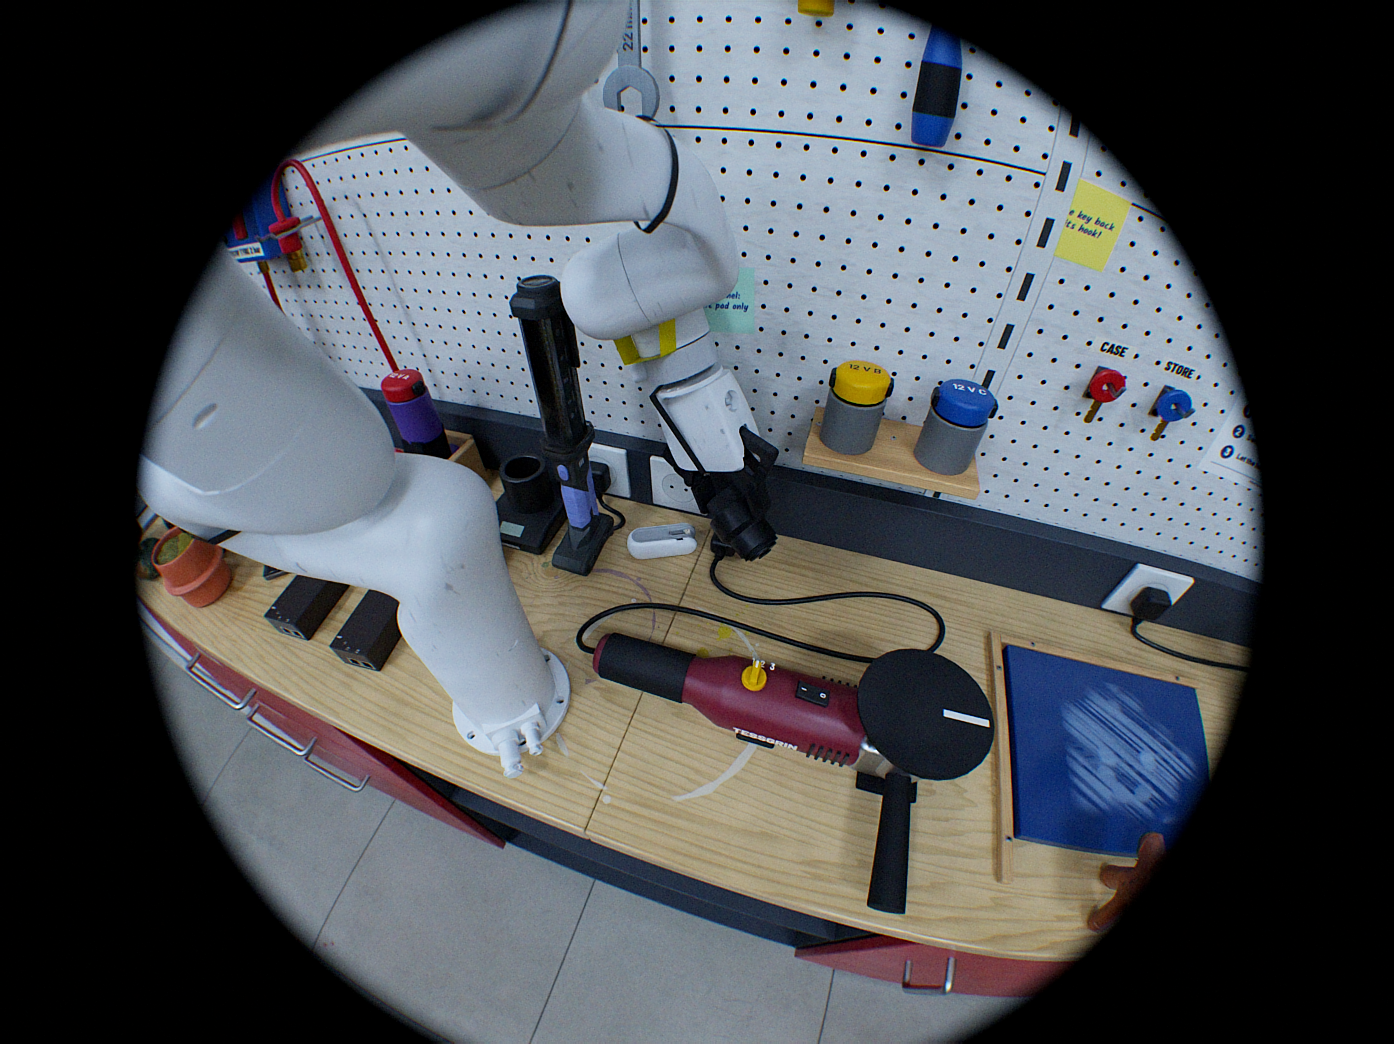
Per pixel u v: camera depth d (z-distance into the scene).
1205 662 0.542
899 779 0.421
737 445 0.499
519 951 1.020
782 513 0.666
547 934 1.049
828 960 0.789
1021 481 0.555
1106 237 0.362
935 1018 0.915
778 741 0.453
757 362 0.557
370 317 0.600
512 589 0.397
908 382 0.519
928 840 0.429
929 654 0.445
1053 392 0.473
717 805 0.453
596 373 0.634
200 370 0.137
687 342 0.452
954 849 0.423
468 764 0.472
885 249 0.436
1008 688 0.526
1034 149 0.338
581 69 0.136
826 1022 0.930
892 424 0.546
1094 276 0.388
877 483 0.622
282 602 0.555
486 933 1.041
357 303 0.663
